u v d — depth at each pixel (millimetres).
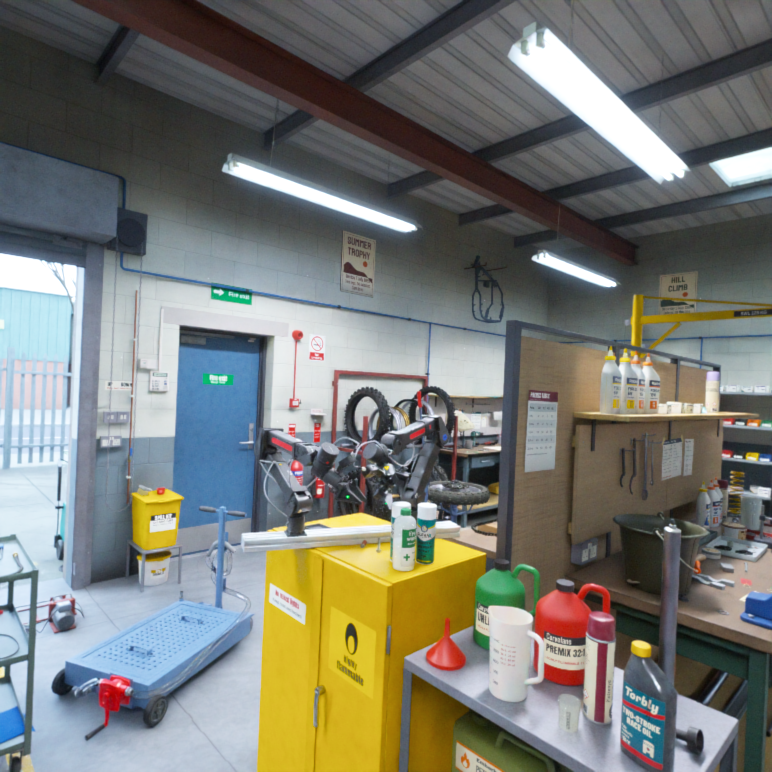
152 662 2577
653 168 3262
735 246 6506
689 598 1854
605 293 7711
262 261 4854
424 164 4385
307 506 1760
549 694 1308
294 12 3221
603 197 5988
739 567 2229
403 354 6175
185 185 4339
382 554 1732
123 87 3989
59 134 3712
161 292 4234
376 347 5875
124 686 2342
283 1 3133
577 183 5596
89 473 3896
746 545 2567
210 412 4764
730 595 1901
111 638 2783
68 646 3026
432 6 3119
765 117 4166
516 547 1828
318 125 4615
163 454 4288
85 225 3493
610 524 2268
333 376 5470
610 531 2271
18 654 2015
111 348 3992
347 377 5600
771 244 6233
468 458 6023
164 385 4250
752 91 3827
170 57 3730
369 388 5302
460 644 1545
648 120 4289
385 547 1809
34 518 5632
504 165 5260
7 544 2342
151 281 4177
